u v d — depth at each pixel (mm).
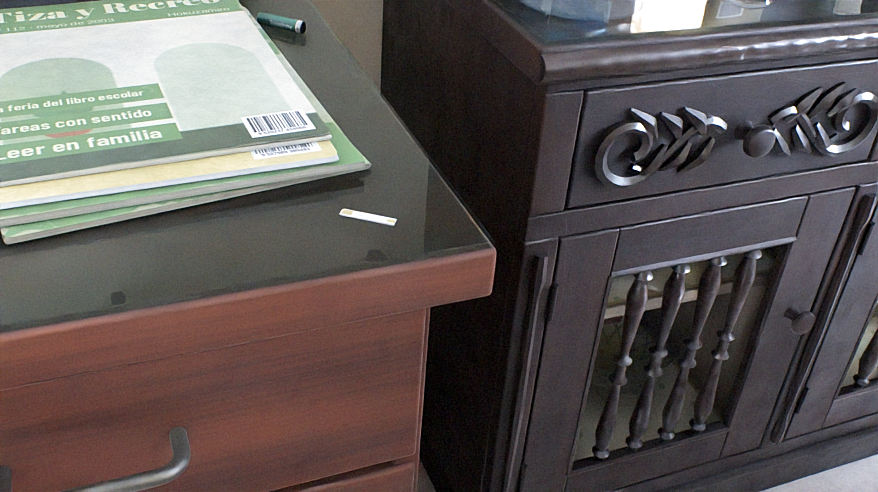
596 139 849
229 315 471
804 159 980
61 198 492
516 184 882
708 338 1378
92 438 519
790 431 1294
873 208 1075
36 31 659
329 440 596
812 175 1000
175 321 460
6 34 651
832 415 1317
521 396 1000
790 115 925
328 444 597
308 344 543
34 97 573
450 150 1031
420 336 575
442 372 1183
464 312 1072
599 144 847
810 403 1273
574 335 994
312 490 619
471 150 974
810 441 1334
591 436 1299
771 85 899
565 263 926
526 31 783
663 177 912
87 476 533
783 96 914
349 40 1197
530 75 779
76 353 447
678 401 1146
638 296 1001
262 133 554
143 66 621
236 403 546
